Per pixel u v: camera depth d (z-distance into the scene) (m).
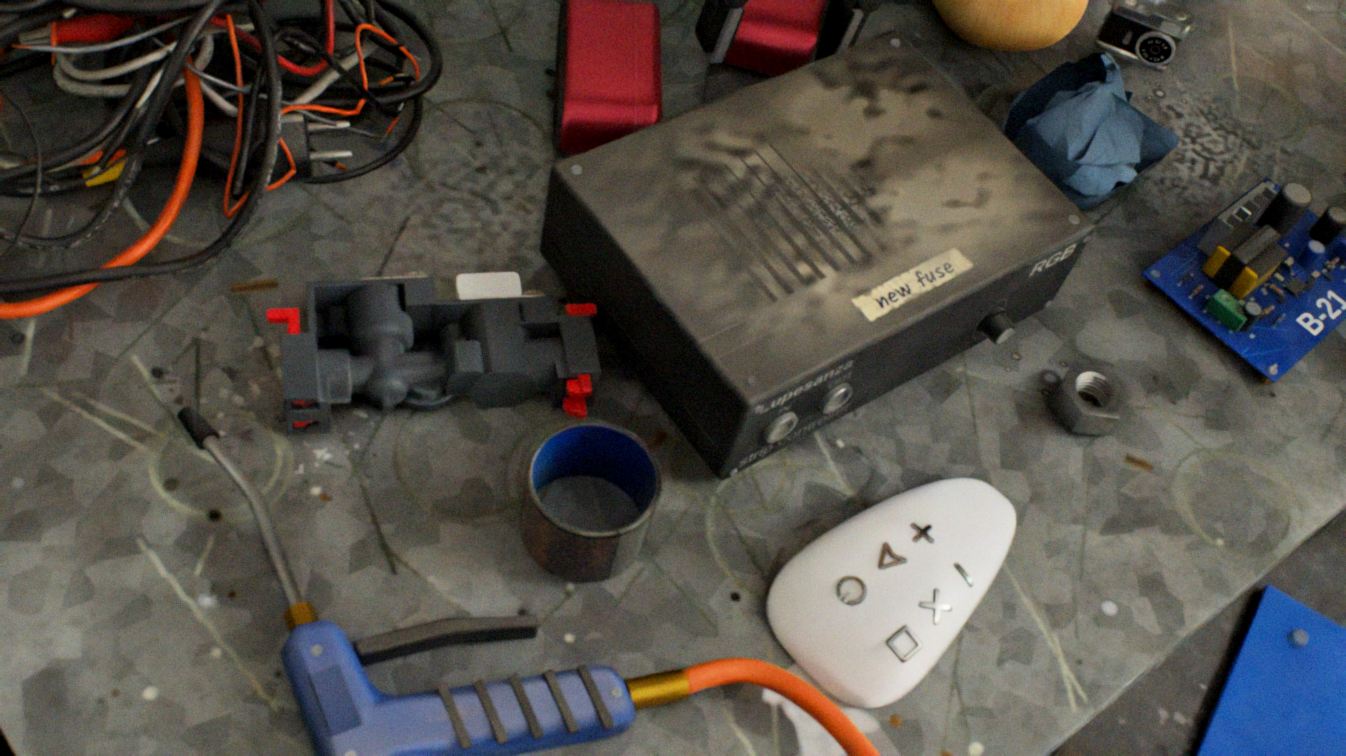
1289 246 0.790
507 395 0.651
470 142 0.749
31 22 0.637
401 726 0.546
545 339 0.655
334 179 0.716
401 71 0.758
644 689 0.575
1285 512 0.696
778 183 0.674
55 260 0.667
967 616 0.618
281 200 0.708
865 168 0.689
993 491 0.660
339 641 0.562
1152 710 1.577
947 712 0.609
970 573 0.617
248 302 0.671
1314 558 1.727
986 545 0.628
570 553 0.596
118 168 0.695
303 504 0.617
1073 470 0.691
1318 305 0.768
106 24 0.660
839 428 0.683
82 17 0.659
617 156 0.669
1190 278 0.765
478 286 0.674
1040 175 0.706
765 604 0.624
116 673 0.563
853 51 0.736
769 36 0.781
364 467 0.631
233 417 0.635
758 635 0.615
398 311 0.648
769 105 0.701
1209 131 0.846
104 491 0.605
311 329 0.632
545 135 0.761
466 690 0.559
